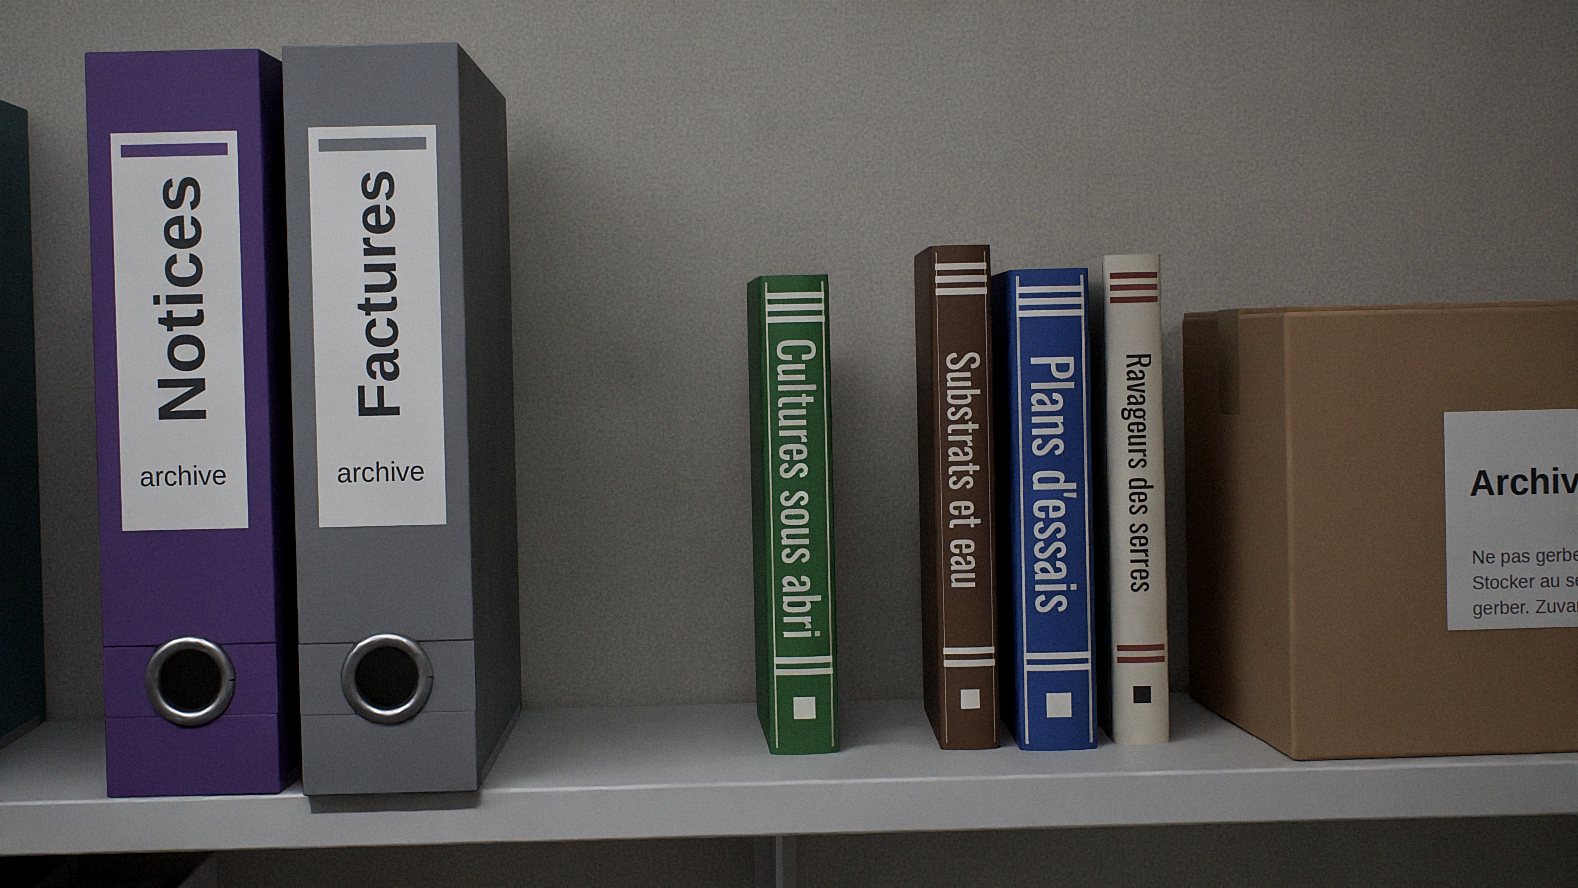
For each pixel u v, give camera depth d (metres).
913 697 1.588
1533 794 1.302
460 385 1.278
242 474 1.285
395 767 1.282
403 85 1.273
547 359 1.578
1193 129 1.582
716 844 1.587
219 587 1.287
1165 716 1.387
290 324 1.276
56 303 1.571
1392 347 1.313
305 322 1.275
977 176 1.580
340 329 1.276
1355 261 1.586
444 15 1.571
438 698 1.282
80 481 1.574
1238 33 1.581
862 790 1.295
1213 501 1.476
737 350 1.580
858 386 1.582
